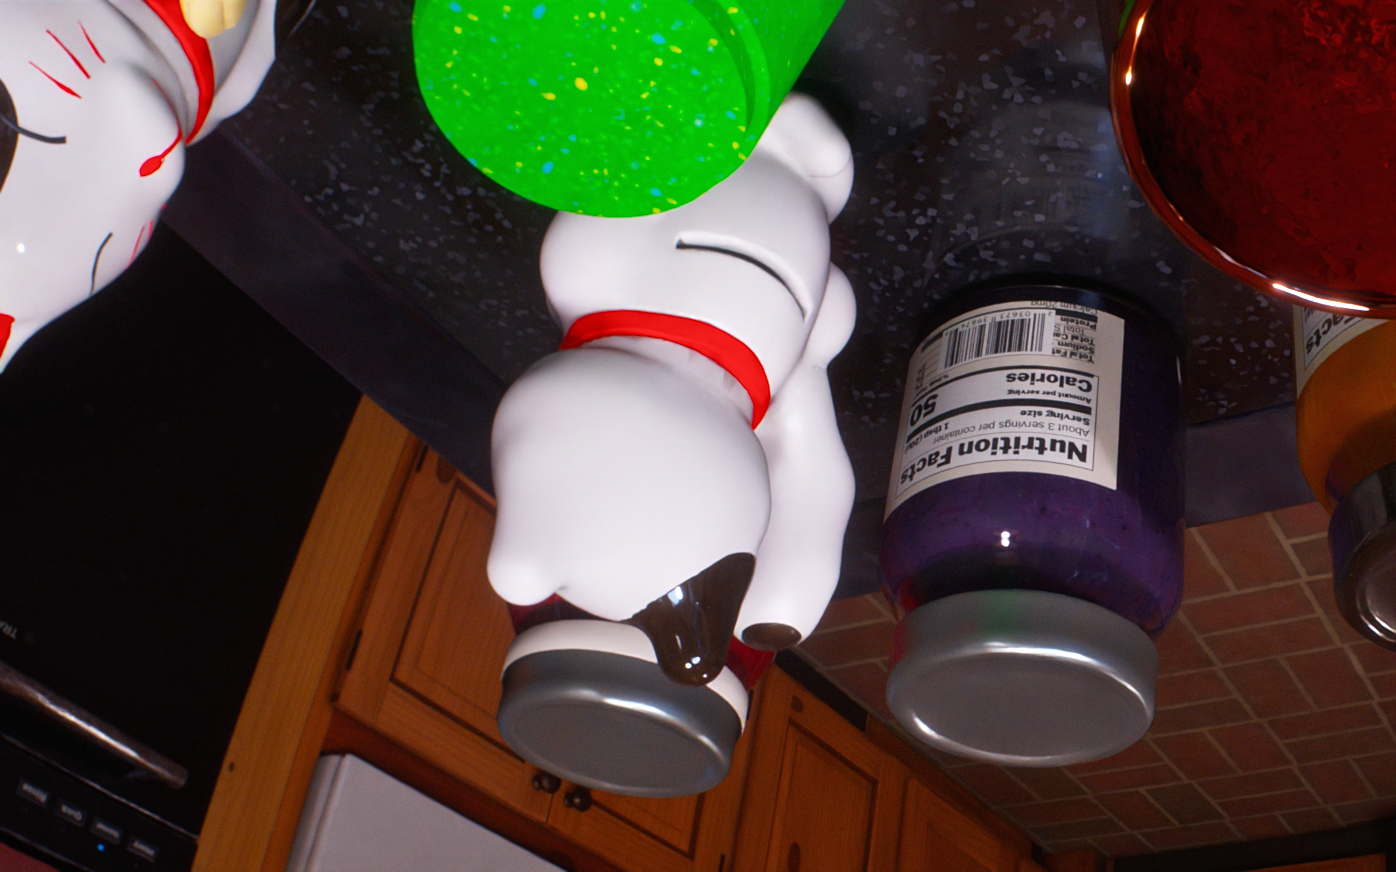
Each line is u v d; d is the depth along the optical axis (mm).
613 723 324
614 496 238
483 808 1604
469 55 161
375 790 1395
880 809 2444
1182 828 3112
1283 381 378
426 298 349
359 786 1375
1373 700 2569
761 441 296
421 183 314
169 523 1229
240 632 1293
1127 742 325
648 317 258
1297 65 250
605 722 324
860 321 359
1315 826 3094
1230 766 2823
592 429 238
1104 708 313
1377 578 256
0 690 1017
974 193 322
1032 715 316
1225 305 353
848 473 305
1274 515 2069
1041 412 315
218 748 1239
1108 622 301
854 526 440
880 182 319
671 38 161
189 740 1207
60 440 1118
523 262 339
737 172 275
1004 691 306
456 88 165
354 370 374
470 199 320
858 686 2558
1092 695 308
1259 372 375
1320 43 253
